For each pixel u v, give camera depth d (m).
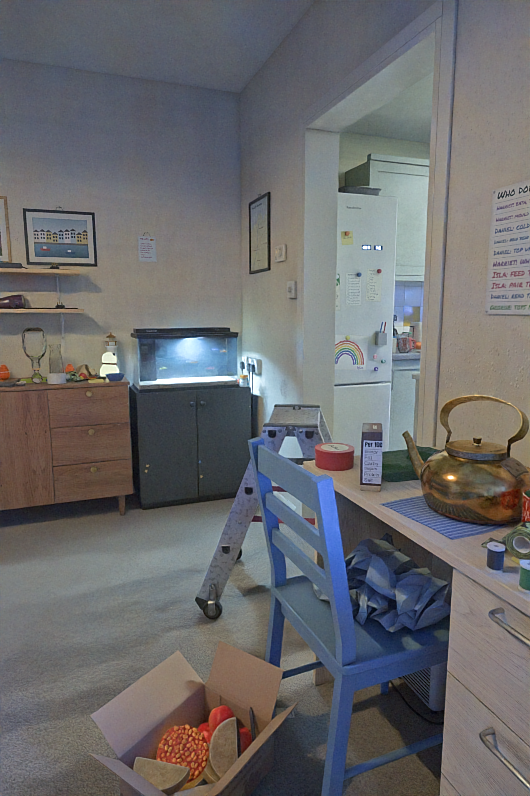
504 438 1.462
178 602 2.145
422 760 1.386
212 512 3.105
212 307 3.453
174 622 2.007
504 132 1.399
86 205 3.093
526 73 1.323
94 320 3.205
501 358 1.455
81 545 2.673
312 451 1.904
